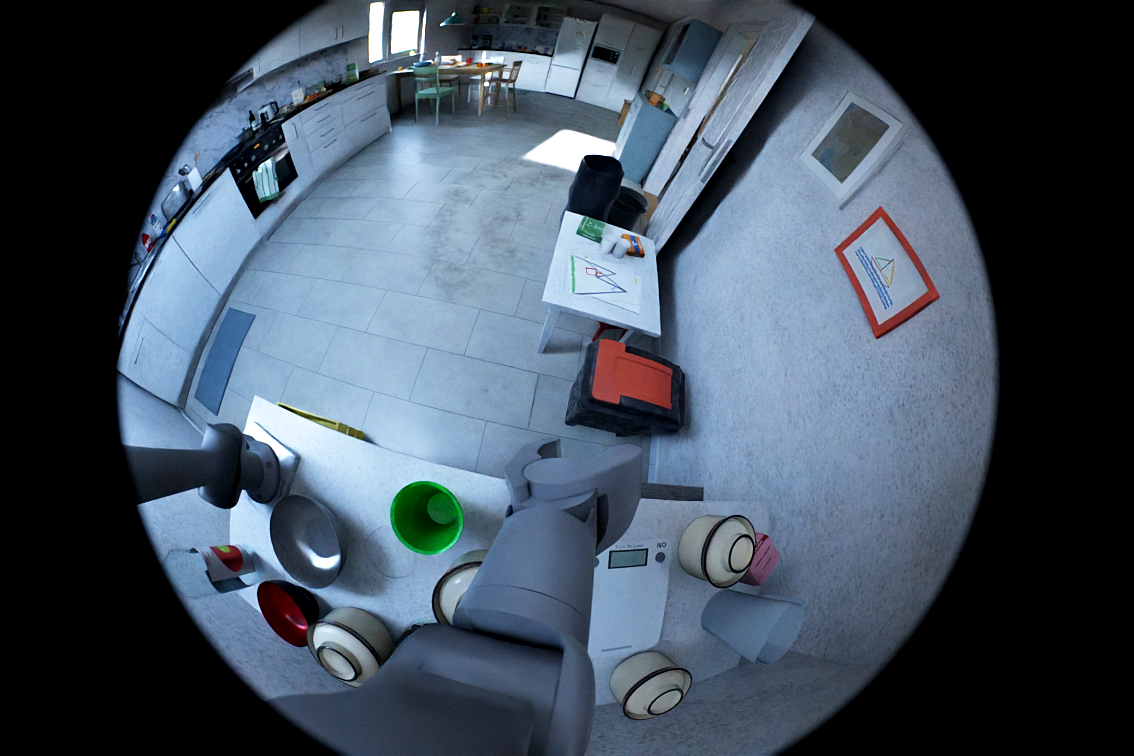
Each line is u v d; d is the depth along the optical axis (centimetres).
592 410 89.5
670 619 32.9
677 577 36.3
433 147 204.7
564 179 214.7
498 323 143.6
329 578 22.7
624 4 147.9
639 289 107.0
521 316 148.3
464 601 8.9
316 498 28.9
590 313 96.9
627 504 20.8
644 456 133.7
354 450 33.5
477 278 151.7
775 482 58.9
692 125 159.6
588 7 183.1
